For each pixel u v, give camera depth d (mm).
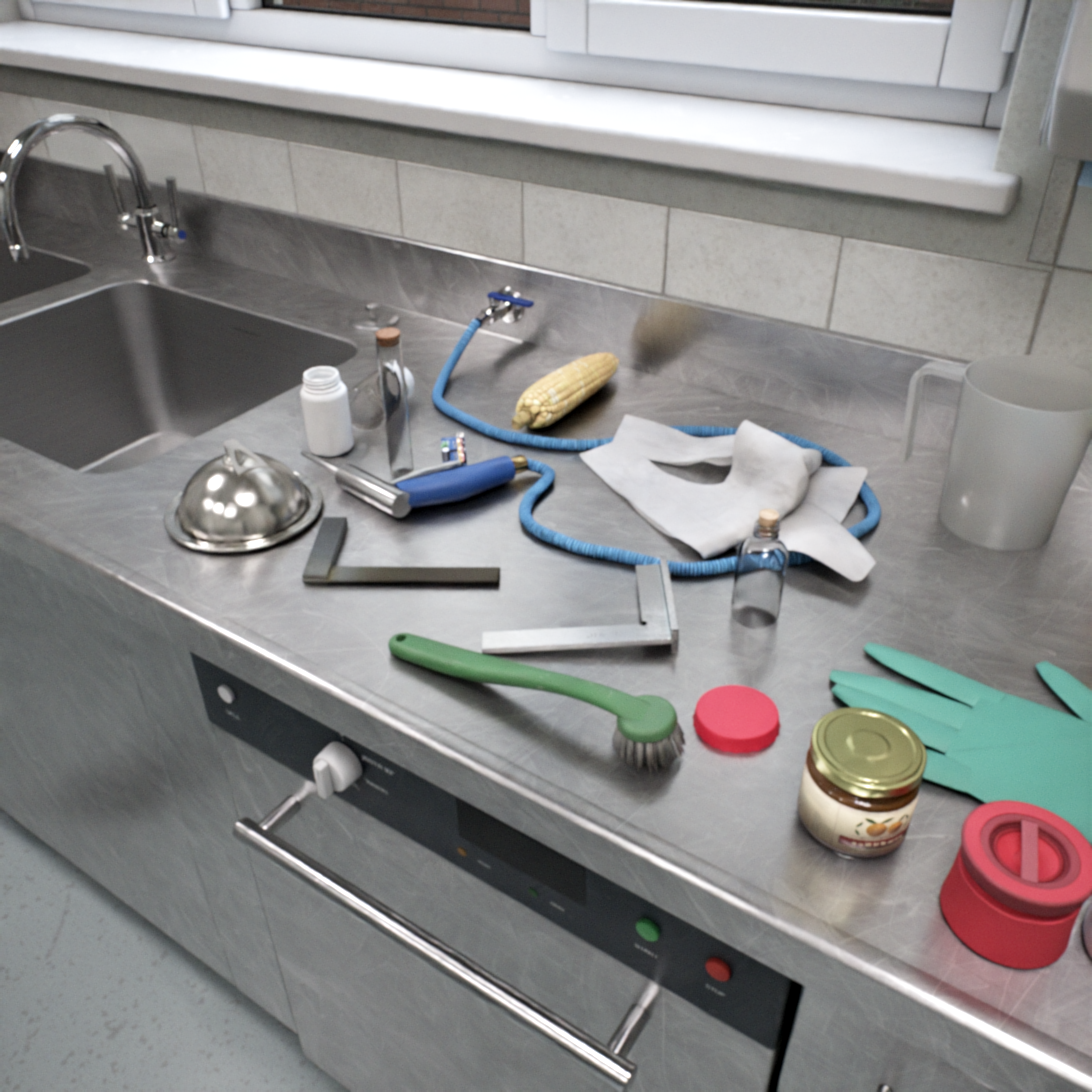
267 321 1387
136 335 1544
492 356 1263
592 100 1195
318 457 1023
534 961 836
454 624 820
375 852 908
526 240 1236
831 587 857
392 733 733
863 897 601
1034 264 928
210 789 1092
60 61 1530
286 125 1376
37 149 1728
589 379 1130
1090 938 564
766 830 643
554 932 794
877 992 565
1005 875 542
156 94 1495
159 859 1310
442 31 1367
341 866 965
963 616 822
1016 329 960
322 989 1161
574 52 1252
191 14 1587
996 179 887
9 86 1693
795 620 820
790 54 1106
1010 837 570
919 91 1071
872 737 615
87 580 911
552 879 749
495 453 1056
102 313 1495
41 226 1735
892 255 993
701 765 690
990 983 555
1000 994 549
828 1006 641
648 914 700
